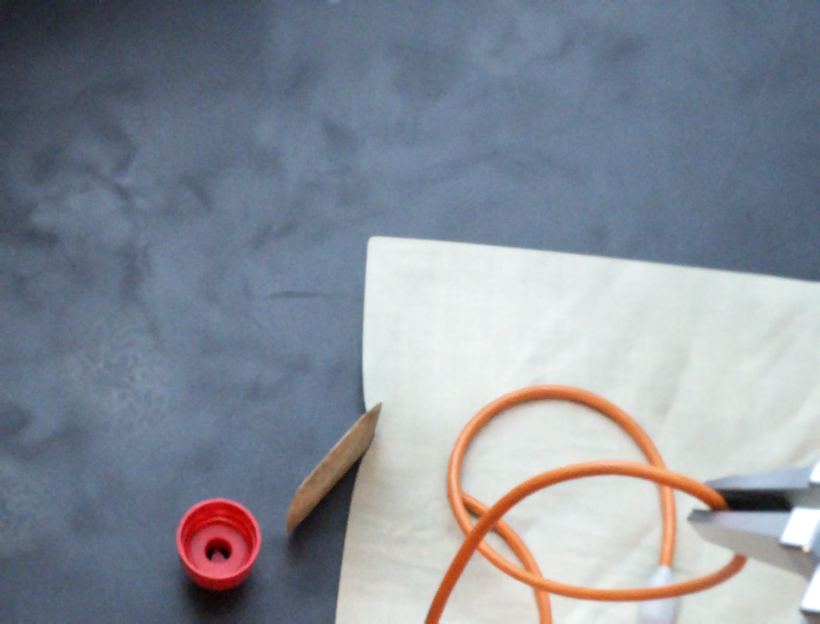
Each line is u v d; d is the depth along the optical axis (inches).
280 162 32.96
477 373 31.74
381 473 31.00
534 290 32.28
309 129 33.20
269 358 31.75
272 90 33.42
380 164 33.02
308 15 33.95
